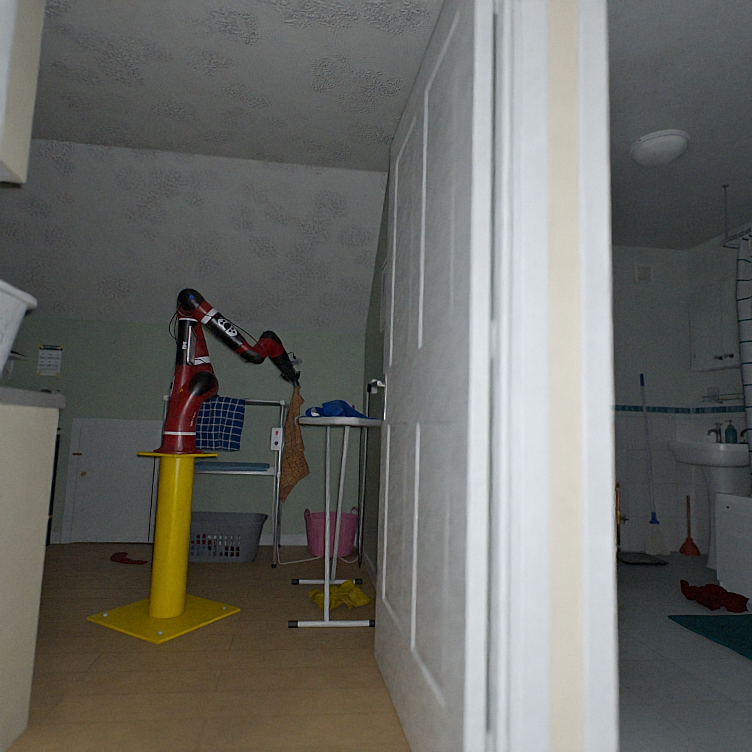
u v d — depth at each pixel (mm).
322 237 3340
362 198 3177
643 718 1531
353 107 2463
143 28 2018
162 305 3622
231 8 1905
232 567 3011
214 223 3232
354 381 3820
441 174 1328
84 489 3497
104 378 3598
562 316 957
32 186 3012
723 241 3022
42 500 1398
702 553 3844
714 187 3117
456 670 1028
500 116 1027
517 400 922
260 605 2386
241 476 3649
